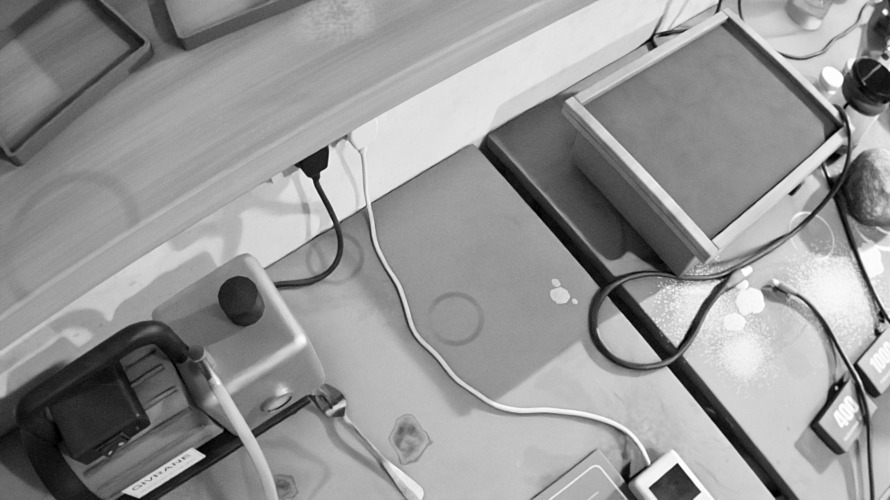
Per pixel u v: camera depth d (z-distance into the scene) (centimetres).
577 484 61.9
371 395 65.9
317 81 27.3
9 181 25.1
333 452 63.3
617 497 61.3
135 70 27.6
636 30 83.5
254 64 27.7
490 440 64.2
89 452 47.6
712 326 69.6
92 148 25.8
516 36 30.5
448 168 77.6
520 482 62.4
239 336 53.7
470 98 72.1
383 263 71.8
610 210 75.6
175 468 55.1
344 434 64.1
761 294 71.3
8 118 26.5
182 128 26.2
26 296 22.9
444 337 68.8
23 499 59.1
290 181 63.4
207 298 55.1
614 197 73.6
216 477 61.7
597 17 74.9
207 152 25.7
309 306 69.9
